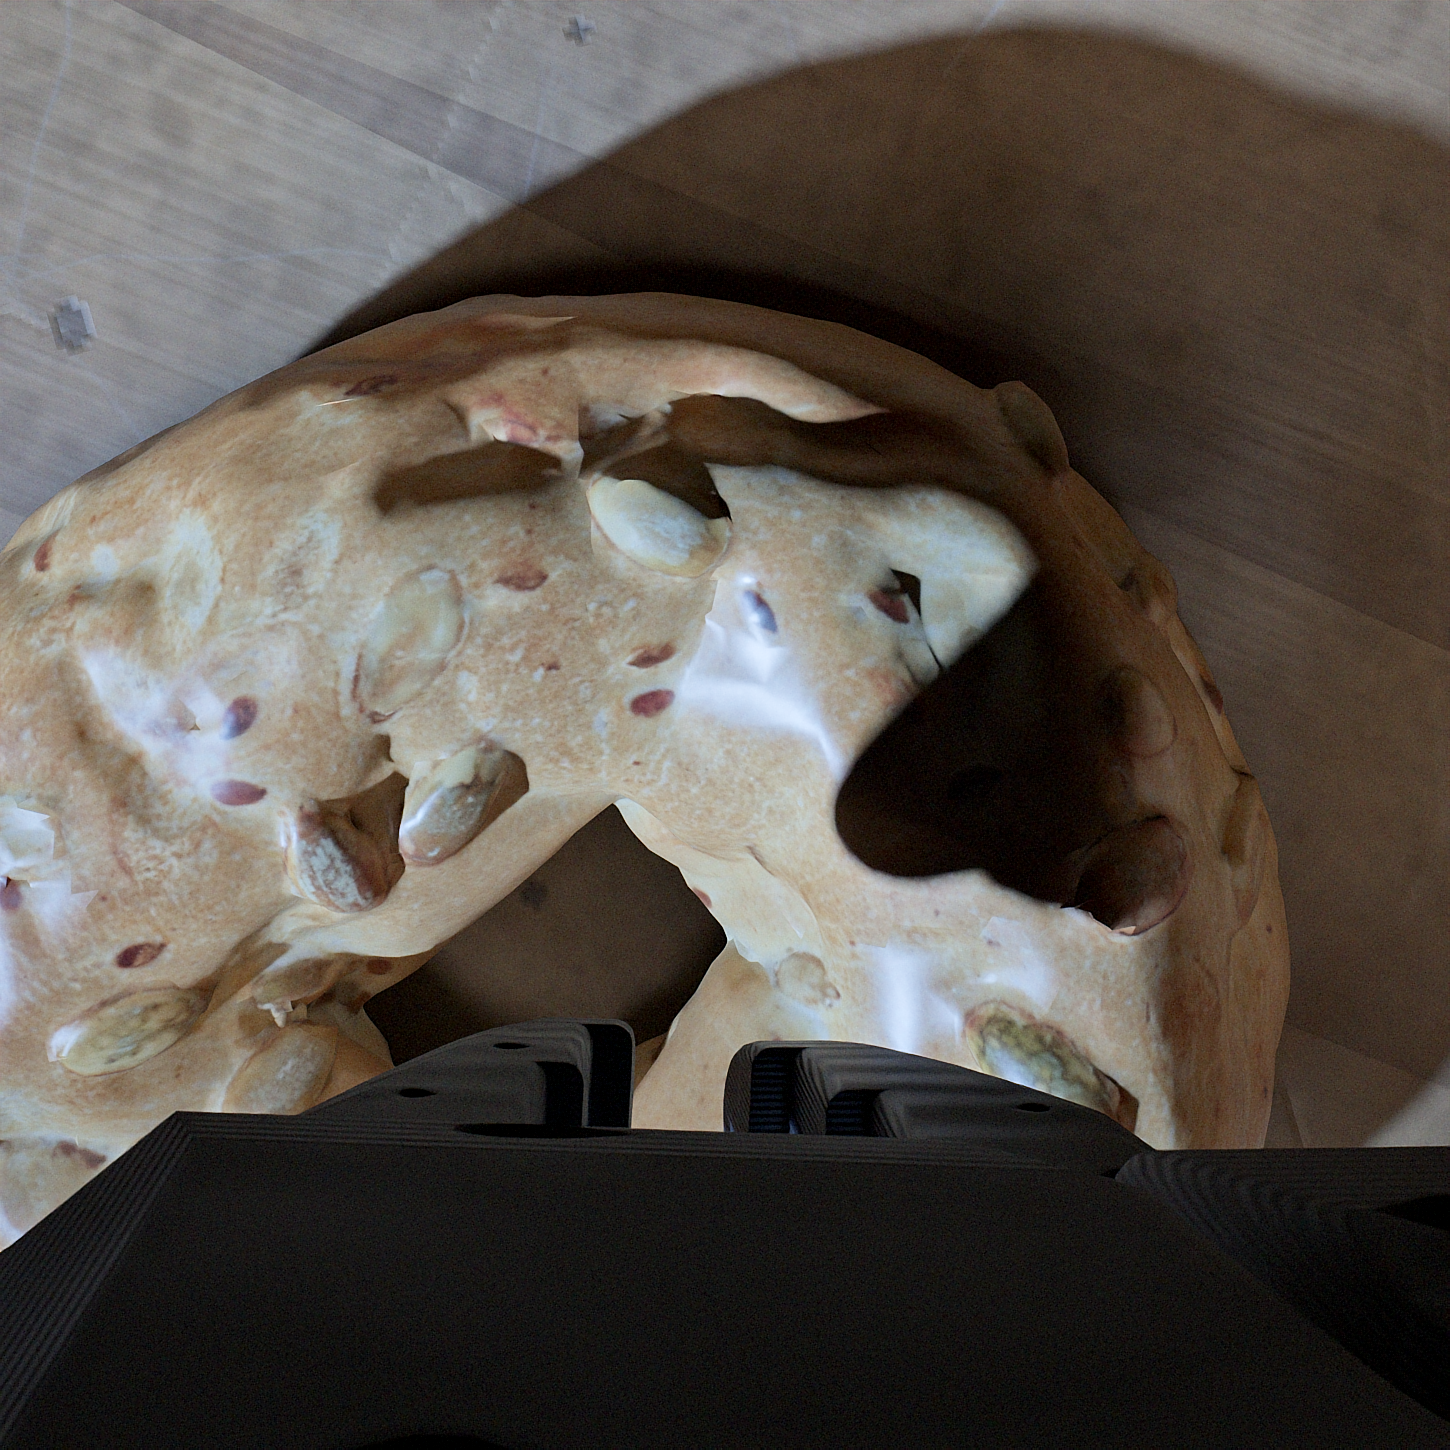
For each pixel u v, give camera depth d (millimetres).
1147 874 138
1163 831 140
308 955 149
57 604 141
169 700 138
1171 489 170
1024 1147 101
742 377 145
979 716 141
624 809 155
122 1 168
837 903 144
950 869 140
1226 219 170
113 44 168
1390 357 170
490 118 169
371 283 168
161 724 139
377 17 168
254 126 168
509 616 139
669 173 169
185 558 140
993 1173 55
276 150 168
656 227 169
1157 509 170
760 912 151
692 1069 149
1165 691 145
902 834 140
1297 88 170
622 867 169
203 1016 146
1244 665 170
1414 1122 170
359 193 168
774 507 140
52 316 168
